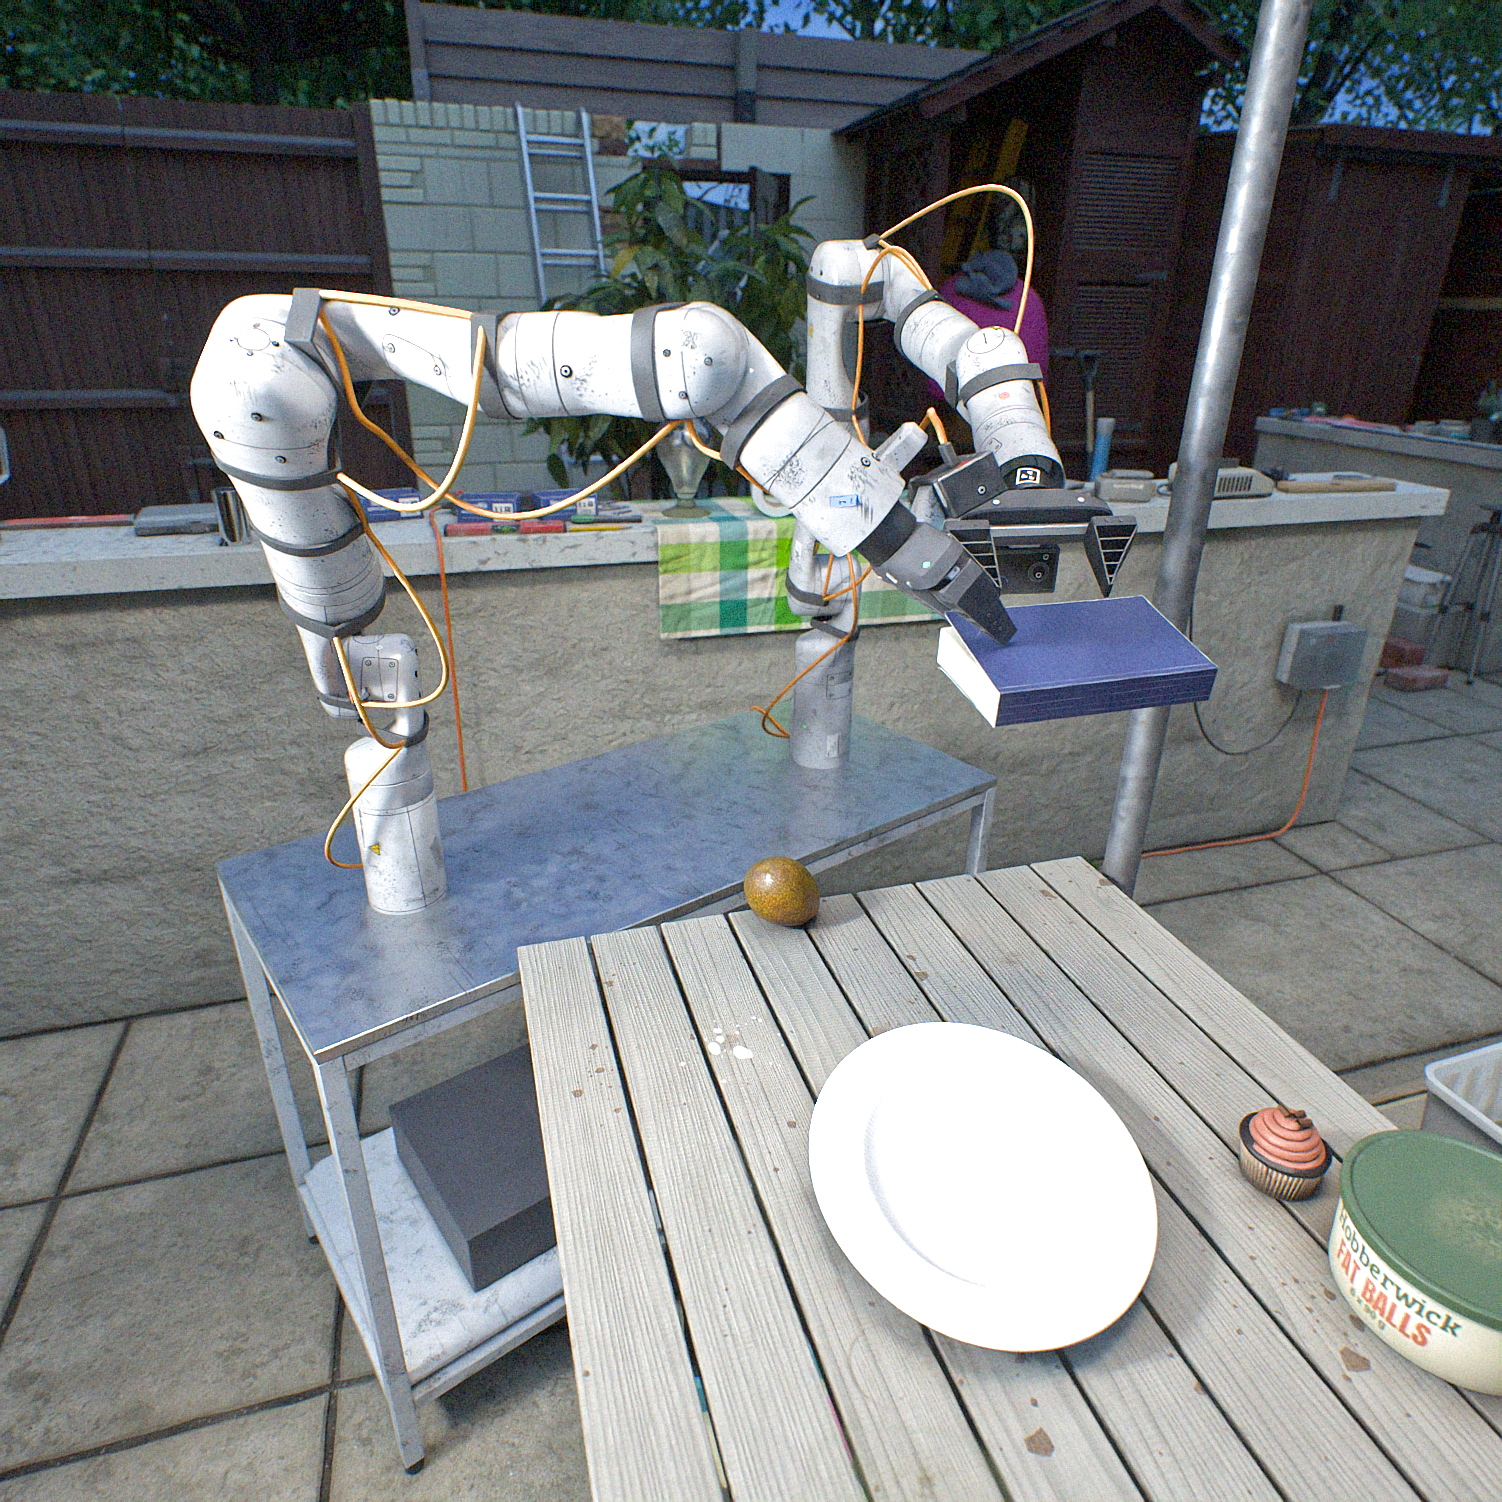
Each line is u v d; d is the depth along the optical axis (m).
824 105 5.734
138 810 1.855
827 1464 0.588
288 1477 1.233
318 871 1.250
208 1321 1.420
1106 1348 0.656
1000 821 2.493
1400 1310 0.644
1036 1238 0.718
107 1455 1.254
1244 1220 0.750
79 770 1.797
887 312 1.216
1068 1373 0.651
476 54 5.151
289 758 1.901
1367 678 2.678
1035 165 5.540
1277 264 4.979
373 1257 1.079
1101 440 2.775
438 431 5.679
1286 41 0.857
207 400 0.672
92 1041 1.947
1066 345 5.605
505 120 5.183
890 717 2.270
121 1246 1.529
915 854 2.457
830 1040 0.926
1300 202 4.812
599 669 2.016
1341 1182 0.693
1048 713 0.722
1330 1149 0.769
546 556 1.860
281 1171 1.663
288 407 0.680
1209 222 5.377
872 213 5.824
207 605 1.749
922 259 5.375
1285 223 4.906
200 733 1.833
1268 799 2.753
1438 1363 0.636
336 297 0.687
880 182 5.751
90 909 1.904
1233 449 5.390
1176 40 5.109
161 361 5.170
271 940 1.115
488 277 5.446
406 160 5.121
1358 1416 0.620
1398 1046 1.986
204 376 0.667
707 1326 0.666
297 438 0.701
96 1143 1.714
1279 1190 0.763
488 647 1.929
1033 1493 0.575
